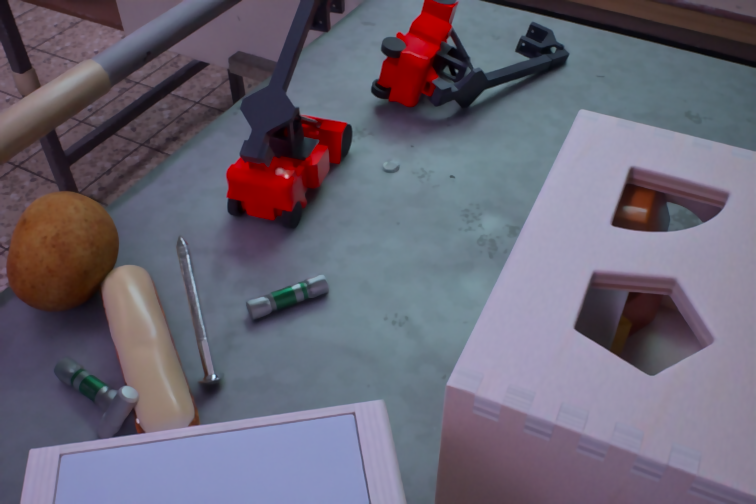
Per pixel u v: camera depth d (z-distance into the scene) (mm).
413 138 604
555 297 303
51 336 459
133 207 546
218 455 255
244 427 263
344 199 550
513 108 634
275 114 492
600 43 714
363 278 491
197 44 1122
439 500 336
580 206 343
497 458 291
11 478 388
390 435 261
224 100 2283
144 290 450
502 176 567
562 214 339
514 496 305
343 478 248
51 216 436
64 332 461
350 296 480
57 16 2716
